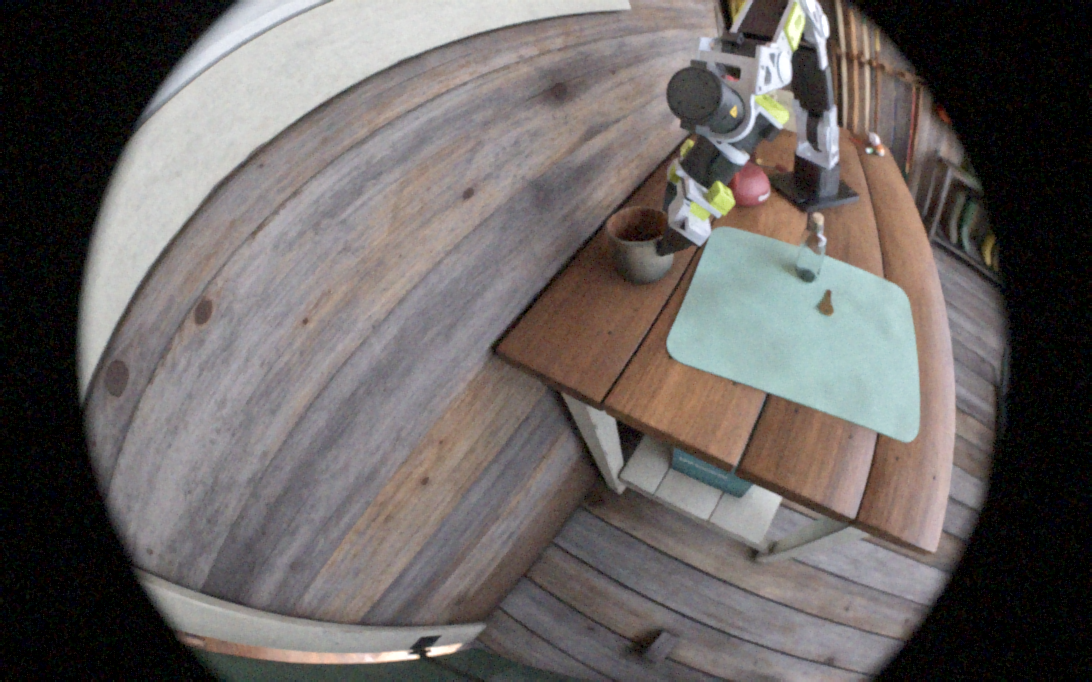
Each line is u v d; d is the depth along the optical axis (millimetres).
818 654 458
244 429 242
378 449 391
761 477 286
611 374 403
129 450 125
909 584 416
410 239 334
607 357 418
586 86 430
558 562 933
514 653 767
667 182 417
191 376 187
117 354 110
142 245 104
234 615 204
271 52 120
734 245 467
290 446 295
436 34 217
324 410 322
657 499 816
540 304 498
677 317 421
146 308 132
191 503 188
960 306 811
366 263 306
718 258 460
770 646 558
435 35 217
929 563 406
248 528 257
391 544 457
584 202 534
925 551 143
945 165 699
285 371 270
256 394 248
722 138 266
